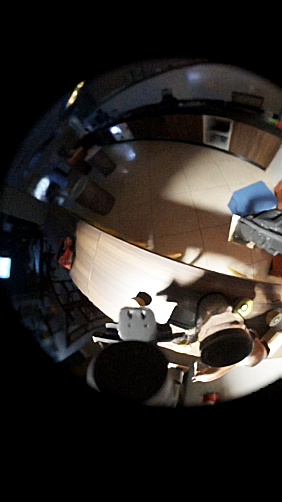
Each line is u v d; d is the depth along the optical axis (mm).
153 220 1479
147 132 1783
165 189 1568
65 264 312
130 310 93
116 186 1831
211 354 65
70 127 2307
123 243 321
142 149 2039
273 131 586
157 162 1774
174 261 281
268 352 78
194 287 255
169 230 1404
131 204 1624
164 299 259
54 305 688
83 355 876
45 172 2797
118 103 1207
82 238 373
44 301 1806
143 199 1599
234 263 1161
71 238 398
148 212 1525
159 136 1827
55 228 491
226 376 306
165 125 1432
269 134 674
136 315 92
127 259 306
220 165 1515
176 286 263
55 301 700
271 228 121
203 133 1328
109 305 279
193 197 1453
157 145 1969
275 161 1097
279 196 1125
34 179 2299
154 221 1473
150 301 264
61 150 1661
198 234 1326
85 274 328
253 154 1173
